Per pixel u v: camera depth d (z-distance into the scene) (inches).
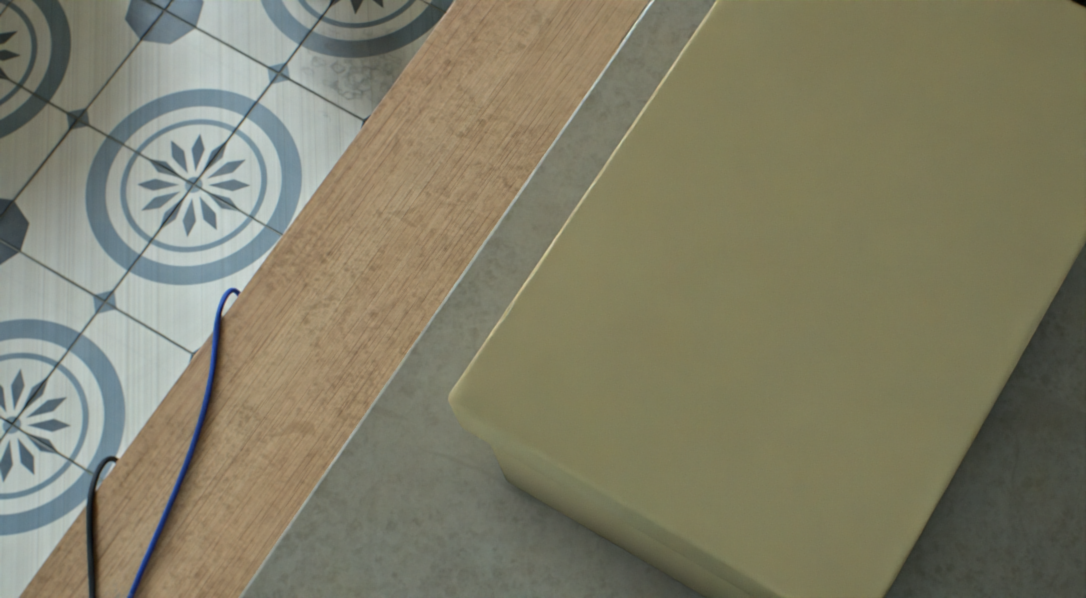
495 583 21.00
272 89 95.61
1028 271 18.81
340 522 21.24
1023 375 21.91
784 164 19.22
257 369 52.71
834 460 18.09
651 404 18.29
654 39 23.48
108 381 89.94
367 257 53.94
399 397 21.78
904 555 17.78
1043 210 19.05
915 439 18.17
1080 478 21.47
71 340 90.68
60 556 50.76
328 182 54.79
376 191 54.69
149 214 93.09
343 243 54.10
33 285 91.70
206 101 95.35
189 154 94.28
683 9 23.64
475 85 55.95
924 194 19.10
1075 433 21.66
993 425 21.69
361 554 21.11
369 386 52.54
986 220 19.00
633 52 23.42
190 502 51.32
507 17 56.78
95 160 94.15
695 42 19.72
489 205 54.55
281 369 52.71
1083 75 19.61
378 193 54.67
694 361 18.45
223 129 94.78
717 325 18.58
